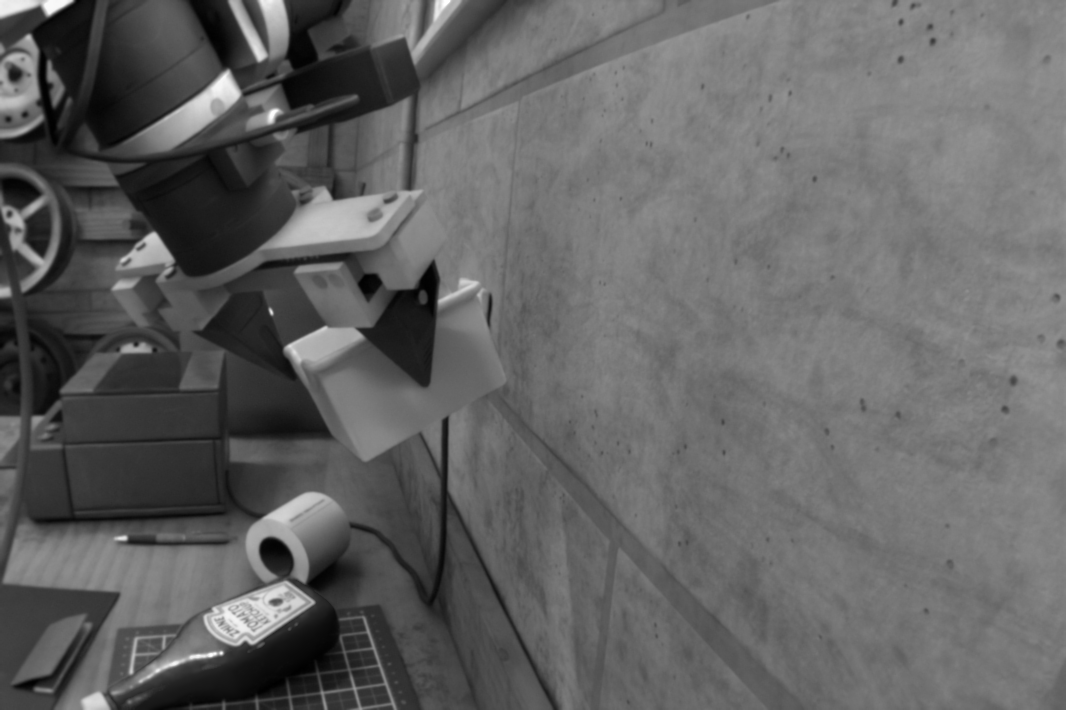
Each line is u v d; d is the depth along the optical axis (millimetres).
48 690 426
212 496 755
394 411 320
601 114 342
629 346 316
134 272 282
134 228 2051
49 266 1911
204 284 249
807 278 204
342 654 557
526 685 421
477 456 598
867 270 181
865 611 181
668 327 283
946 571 156
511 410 501
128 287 279
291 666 504
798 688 206
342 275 239
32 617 509
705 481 258
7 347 1955
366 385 310
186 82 207
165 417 710
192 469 737
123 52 187
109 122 200
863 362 183
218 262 244
